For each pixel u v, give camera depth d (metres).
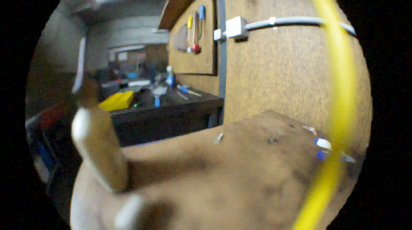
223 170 0.115
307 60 0.167
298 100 0.221
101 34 1.964
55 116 0.522
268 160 0.120
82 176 0.064
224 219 0.058
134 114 0.361
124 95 0.512
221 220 0.057
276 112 0.294
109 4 1.157
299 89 0.213
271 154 0.130
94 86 0.060
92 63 2.152
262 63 0.312
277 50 0.247
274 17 0.205
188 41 0.720
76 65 1.476
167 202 0.074
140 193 0.078
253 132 0.193
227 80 0.494
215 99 0.516
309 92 0.184
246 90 0.403
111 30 2.081
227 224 0.052
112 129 0.087
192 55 0.698
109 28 2.037
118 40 2.373
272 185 0.082
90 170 0.080
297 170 0.088
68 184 0.337
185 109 0.457
